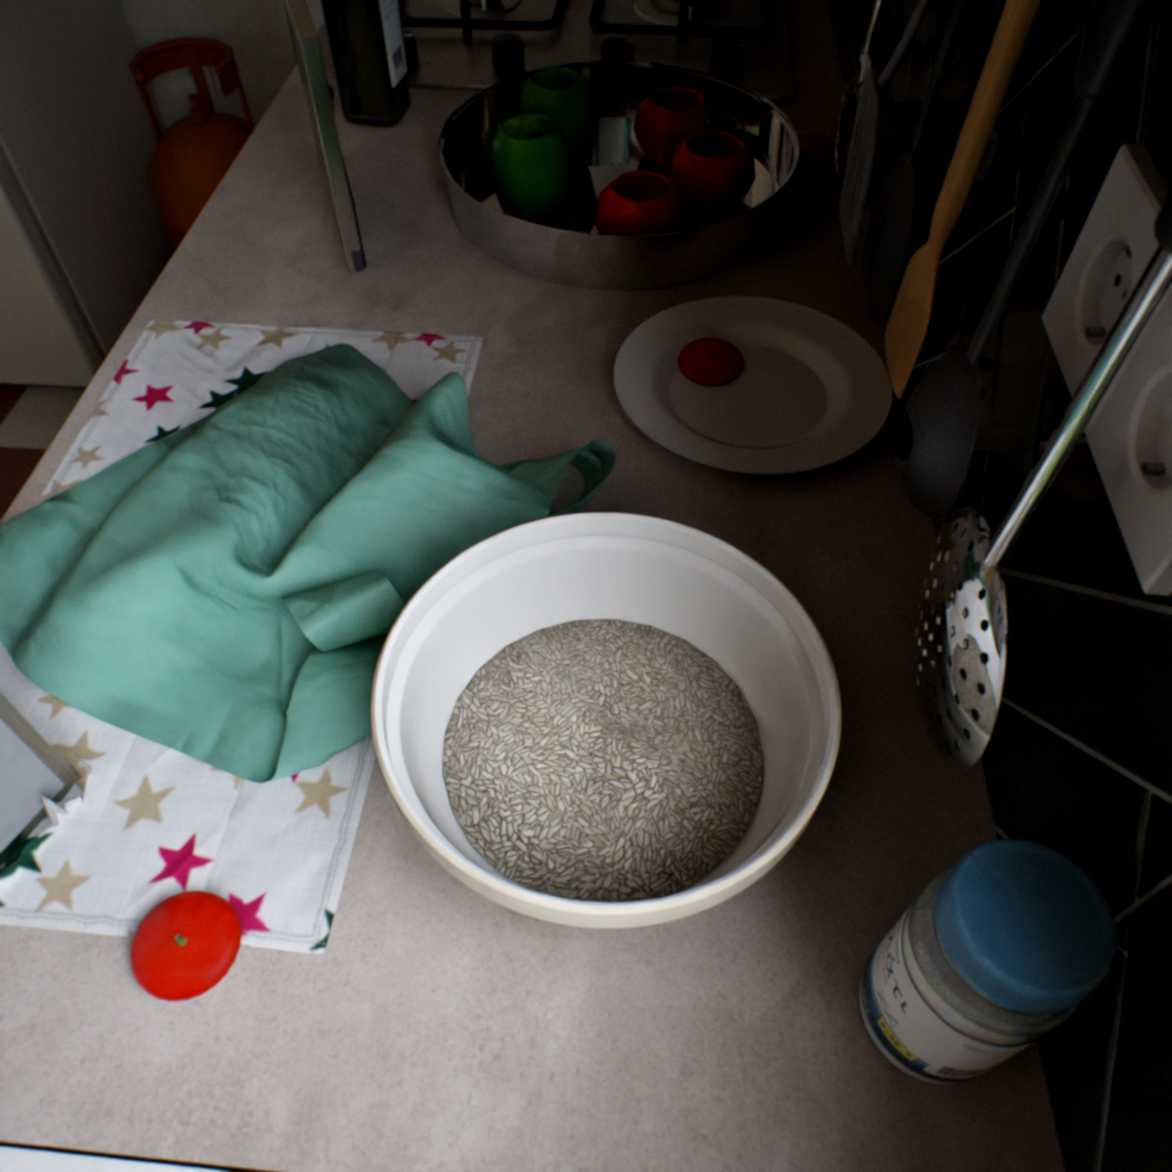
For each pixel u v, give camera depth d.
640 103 0.876
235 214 0.848
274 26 2.022
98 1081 0.403
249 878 0.458
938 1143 0.387
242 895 0.453
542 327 0.739
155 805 0.483
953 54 0.625
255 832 0.473
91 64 1.895
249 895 0.452
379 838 0.472
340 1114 0.395
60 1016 0.419
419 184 0.880
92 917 0.446
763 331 0.714
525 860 0.423
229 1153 0.386
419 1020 0.418
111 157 1.986
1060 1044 0.388
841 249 0.807
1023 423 0.468
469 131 0.882
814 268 0.789
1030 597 0.447
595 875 0.417
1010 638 0.467
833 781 0.491
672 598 0.497
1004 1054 0.350
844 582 0.575
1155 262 0.238
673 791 0.435
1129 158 0.361
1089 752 0.384
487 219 0.765
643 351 0.691
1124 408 0.350
